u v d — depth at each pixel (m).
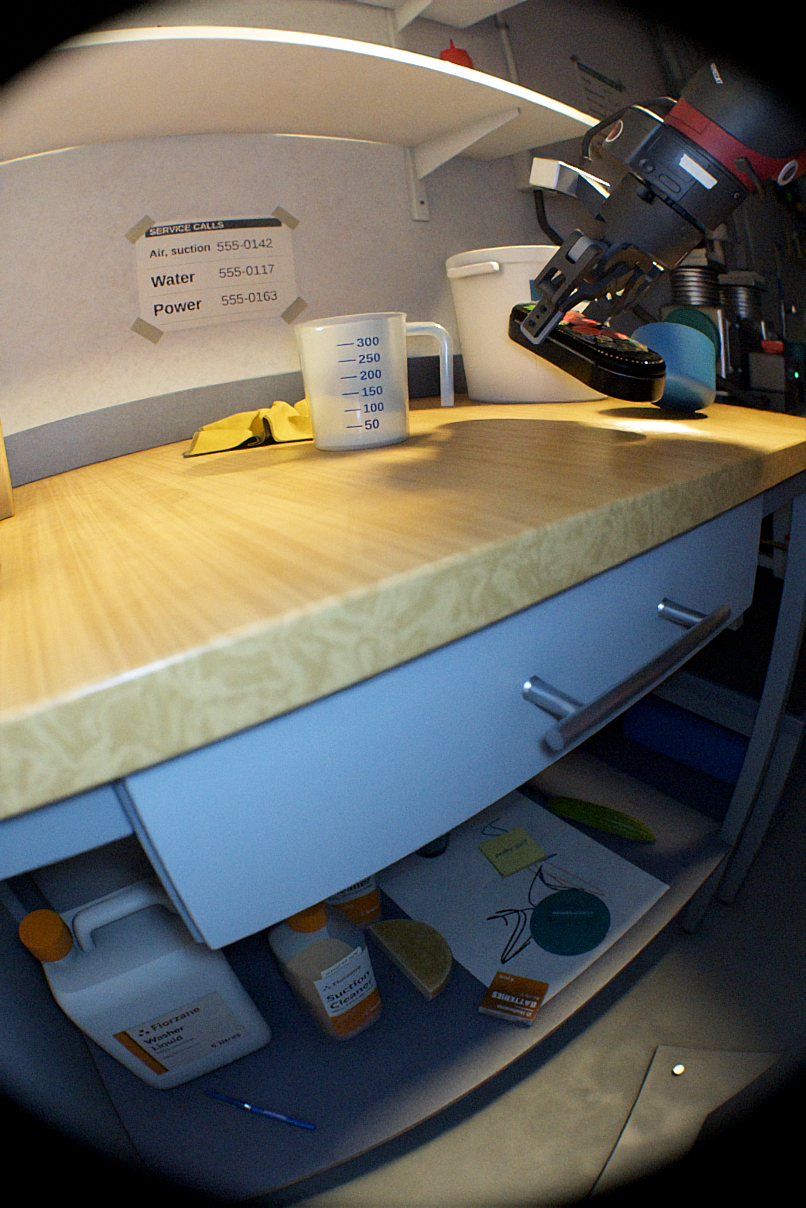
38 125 0.350
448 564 0.188
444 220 0.783
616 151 0.287
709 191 0.276
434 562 0.186
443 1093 0.459
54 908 0.697
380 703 0.217
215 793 0.185
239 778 0.189
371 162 0.684
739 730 0.810
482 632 0.238
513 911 0.715
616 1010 0.733
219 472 0.391
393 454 0.378
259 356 0.695
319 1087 0.474
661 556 0.312
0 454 0.351
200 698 0.150
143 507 0.317
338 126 0.583
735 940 0.793
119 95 0.358
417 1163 0.508
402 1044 0.532
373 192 0.704
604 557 0.238
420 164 0.702
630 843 0.795
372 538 0.214
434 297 0.816
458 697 0.241
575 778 0.960
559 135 0.620
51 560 0.240
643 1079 0.583
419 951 0.642
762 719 0.660
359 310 0.754
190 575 0.197
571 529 0.220
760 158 0.237
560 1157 0.479
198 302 0.625
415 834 0.251
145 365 0.615
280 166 0.616
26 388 0.537
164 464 0.477
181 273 0.600
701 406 0.510
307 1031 0.555
